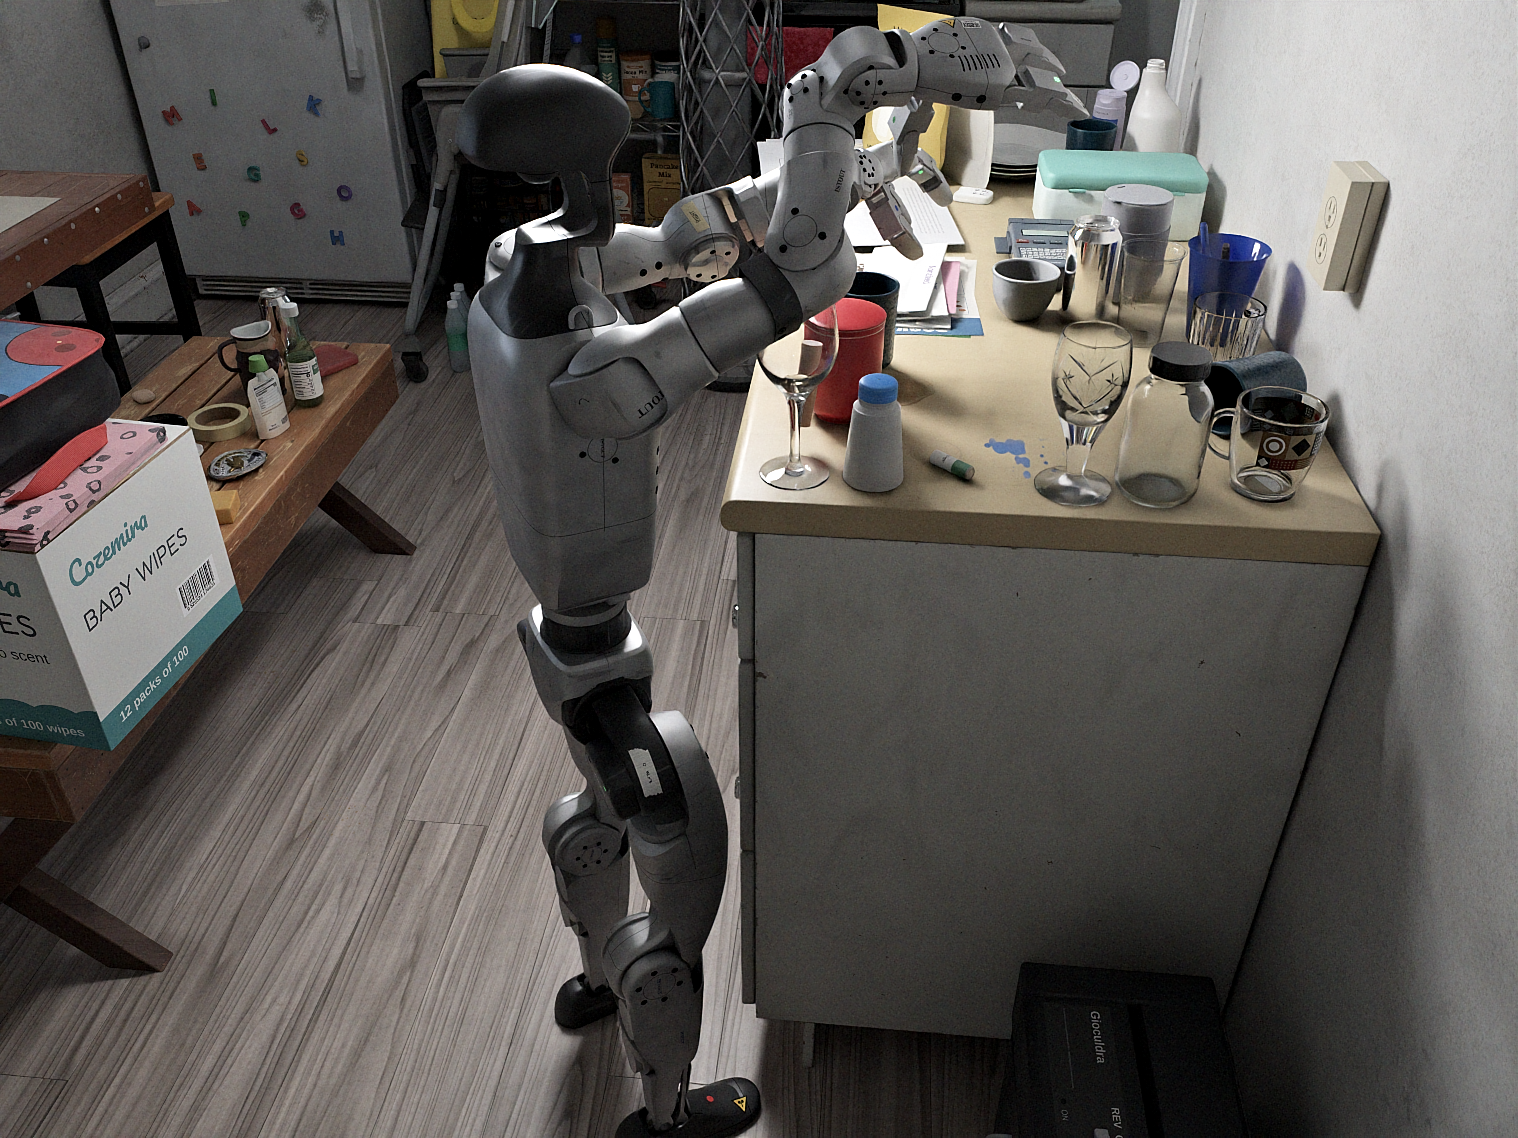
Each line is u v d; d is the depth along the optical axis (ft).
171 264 10.113
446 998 6.033
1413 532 3.724
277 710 7.789
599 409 3.320
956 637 4.284
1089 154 6.229
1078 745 4.497
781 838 4.913
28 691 5.062
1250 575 4.029
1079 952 5.108
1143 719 4.402
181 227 12.631
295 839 6.890
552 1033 5.872
